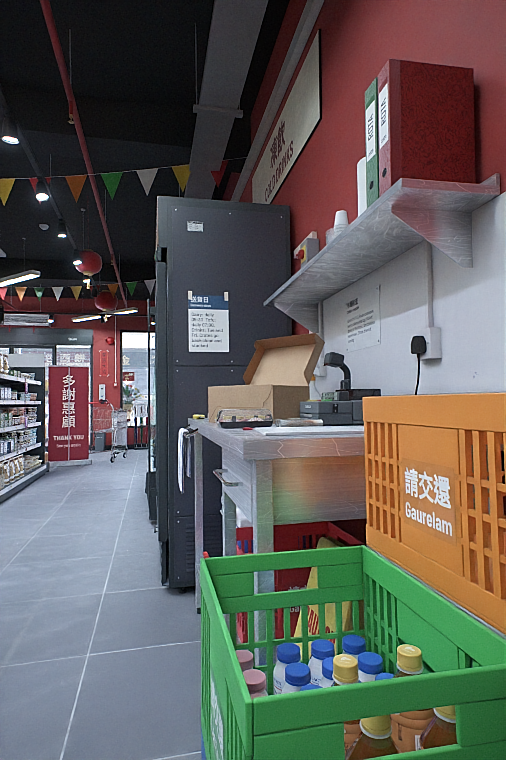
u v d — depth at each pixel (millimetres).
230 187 4812
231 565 819
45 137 3577
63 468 7376
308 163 2447
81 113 3564
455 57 1280
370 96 1224
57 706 1574
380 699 451
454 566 628
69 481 6113
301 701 435
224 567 817
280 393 1581
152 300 10558
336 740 440
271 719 429
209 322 2508
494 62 1138
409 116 1140
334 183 2103
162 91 3530
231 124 3081
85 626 2122
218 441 1253
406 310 1508
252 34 2347
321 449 953
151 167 4640
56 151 3771
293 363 1838
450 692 466
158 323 2463
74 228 6214
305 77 2453
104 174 3681
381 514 818
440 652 641
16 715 1536
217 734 608
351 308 1914
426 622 672
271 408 1551
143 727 1463
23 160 4500
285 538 1773
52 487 5693
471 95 1173
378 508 840
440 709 528
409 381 1492
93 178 3929
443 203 1151
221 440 1200
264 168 3330
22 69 3304
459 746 467
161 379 2454
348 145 1956
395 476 771
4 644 1985
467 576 601
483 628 558
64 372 7693
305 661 839
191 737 1416
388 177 1135
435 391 1357
